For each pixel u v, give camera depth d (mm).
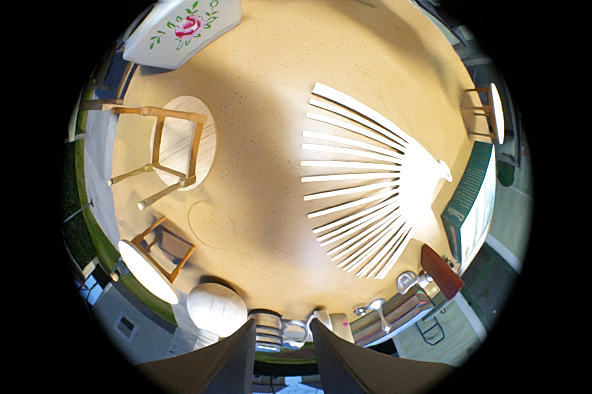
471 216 111
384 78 97
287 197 137
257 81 98
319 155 125
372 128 117
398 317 189
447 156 127
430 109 106
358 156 126
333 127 116
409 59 83
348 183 135
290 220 146
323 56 91
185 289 199
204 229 146
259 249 158
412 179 126
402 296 221
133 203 129
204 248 157
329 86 103
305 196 136
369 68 94
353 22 70
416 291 199
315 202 140
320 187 135
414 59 82
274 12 65
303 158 125
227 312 132
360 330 240
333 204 142
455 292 86
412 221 153
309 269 174
